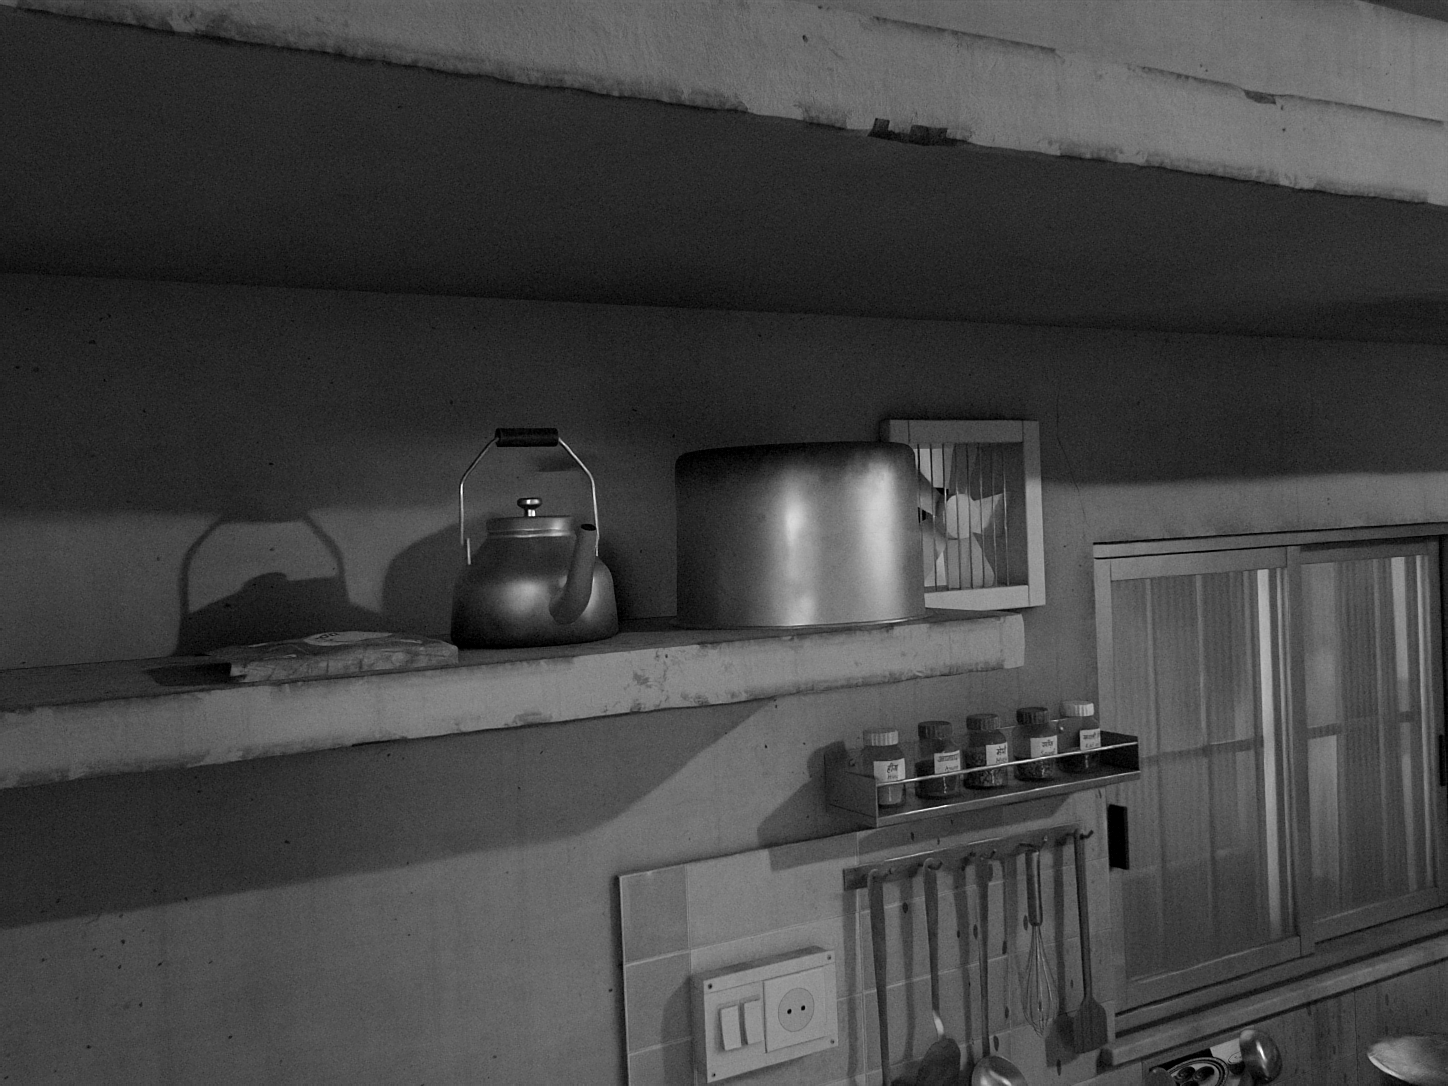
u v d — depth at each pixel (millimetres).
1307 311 1771
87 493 1216
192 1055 1258
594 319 1470
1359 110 1110
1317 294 1628
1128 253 1312
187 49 674
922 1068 1641
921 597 1353
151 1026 1241
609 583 1235
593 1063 1465
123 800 1230
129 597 1233
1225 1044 1957
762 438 1578
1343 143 1098
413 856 1366
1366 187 1113
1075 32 1833
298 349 1310
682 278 1346
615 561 1481
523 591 1175
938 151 915
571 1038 1452
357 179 921
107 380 1225
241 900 1281
